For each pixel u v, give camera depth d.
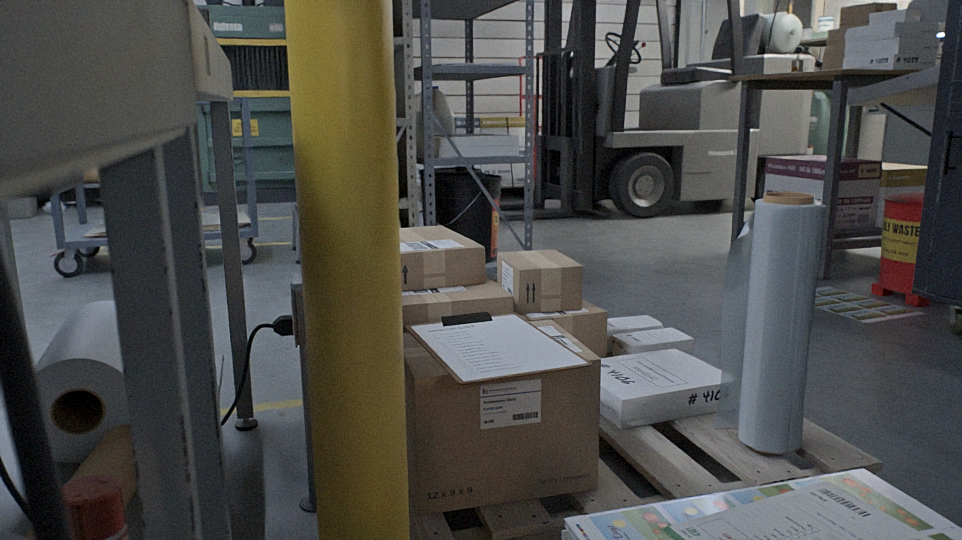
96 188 6.386
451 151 2.966
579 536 0.879
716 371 1.604
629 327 1.944
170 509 0.583
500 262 1.867
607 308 2.861
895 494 0.966
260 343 2.477
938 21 4.542
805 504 0.942
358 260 0.786
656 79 7.606
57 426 1.227
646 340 1.837
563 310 1.744
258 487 1.536
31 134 0.169
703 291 3.105
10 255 1.591
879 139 5.929
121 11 0.298
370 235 0.786
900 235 2.849
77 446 1.244
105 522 0.763
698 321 2.678
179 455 0.576
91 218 5.370
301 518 1.419
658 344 1.812
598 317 1.736
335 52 0.736
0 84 0.150
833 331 2.545
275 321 1.370
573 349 1.237
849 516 0.914
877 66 3.197
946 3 4.481
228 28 5.764
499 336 1.297
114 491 0.772
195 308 0.730
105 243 3.456
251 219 3.643
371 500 0.849
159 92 0.397
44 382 1.206
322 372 0.821
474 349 1.229
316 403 0.839
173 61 0.477
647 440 1.424
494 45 7.060
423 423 1.136
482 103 7.135
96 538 0.759
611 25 7.366
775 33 5.352
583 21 4.858
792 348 1.298
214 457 0.767
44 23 0.186
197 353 0.740
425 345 1.256
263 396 2.021
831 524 0.897
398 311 0.838
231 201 1.689
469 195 3.028
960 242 2.390
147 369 0.556
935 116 2.445
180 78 0.514
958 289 2.409
